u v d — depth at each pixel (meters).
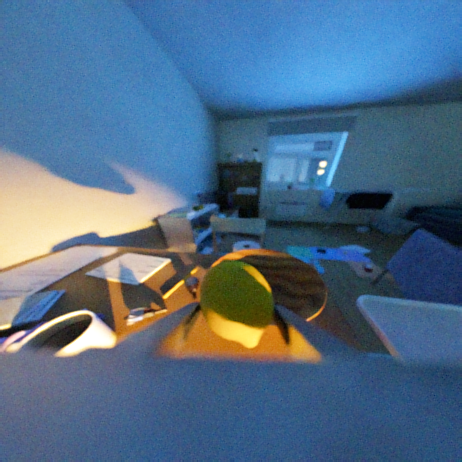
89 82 0.665
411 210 2.346
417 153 2.118
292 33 0.950
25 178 0.515
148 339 0.054
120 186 0.856
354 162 2.312
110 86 0.752
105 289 0.384
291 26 0.907
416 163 2.187
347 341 0.256
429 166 2.181
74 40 0.603
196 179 1.786
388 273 1.325
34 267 0.479
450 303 0.534
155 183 1.126
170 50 1.068
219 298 0.082
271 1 0.780
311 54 1.109
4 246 0.486
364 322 0.877
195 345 0.252
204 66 1.218
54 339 0.224
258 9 0.816
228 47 1.047
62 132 0.595
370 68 1.252
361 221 2.836
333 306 0.328
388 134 2.053
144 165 1.009
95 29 0.668
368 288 1.153
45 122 0.548
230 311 0.077
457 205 2.414
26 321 0.280
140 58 0.901
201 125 1.775
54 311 0.320
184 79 1.355
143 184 1.016
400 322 0.281
